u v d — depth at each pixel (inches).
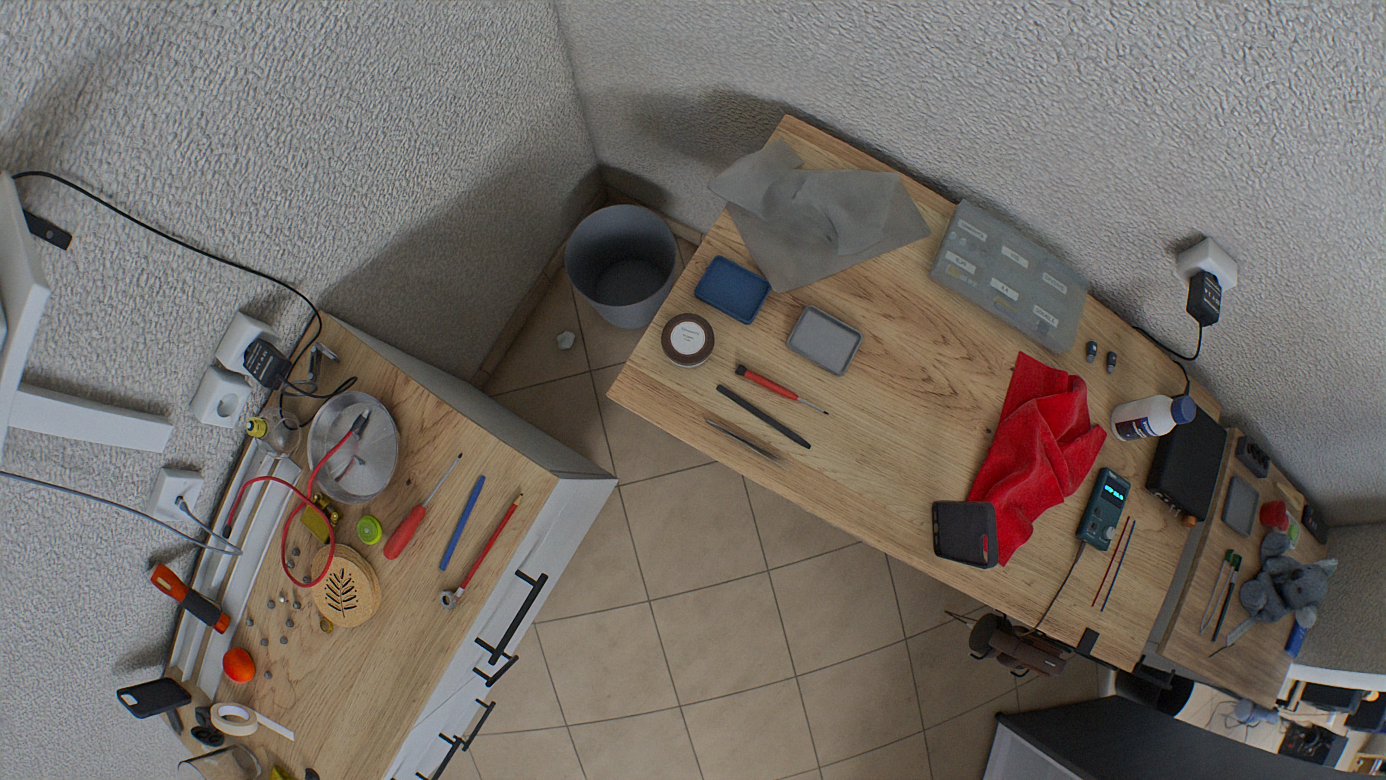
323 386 28.01
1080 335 28.43
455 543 25.98
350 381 28.05
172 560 23.52
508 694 50.51
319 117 22.28
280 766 22.53
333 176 25.40
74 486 15.19
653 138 45.32
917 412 27.67
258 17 15.75
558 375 58.08
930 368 28.17
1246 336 22.31
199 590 25.00
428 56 26.68
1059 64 18.64
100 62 10.03
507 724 49.67
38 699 11.14
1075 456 26.70
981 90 22.94
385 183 29.61
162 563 22.65
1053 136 22.42
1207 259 19.50
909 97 26.36
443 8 25.27
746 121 36.56
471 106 32.86
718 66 32.53
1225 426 30.05
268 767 22.43
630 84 39.32
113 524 18.23
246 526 26.15
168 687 22.49
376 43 22.76
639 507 55.00
